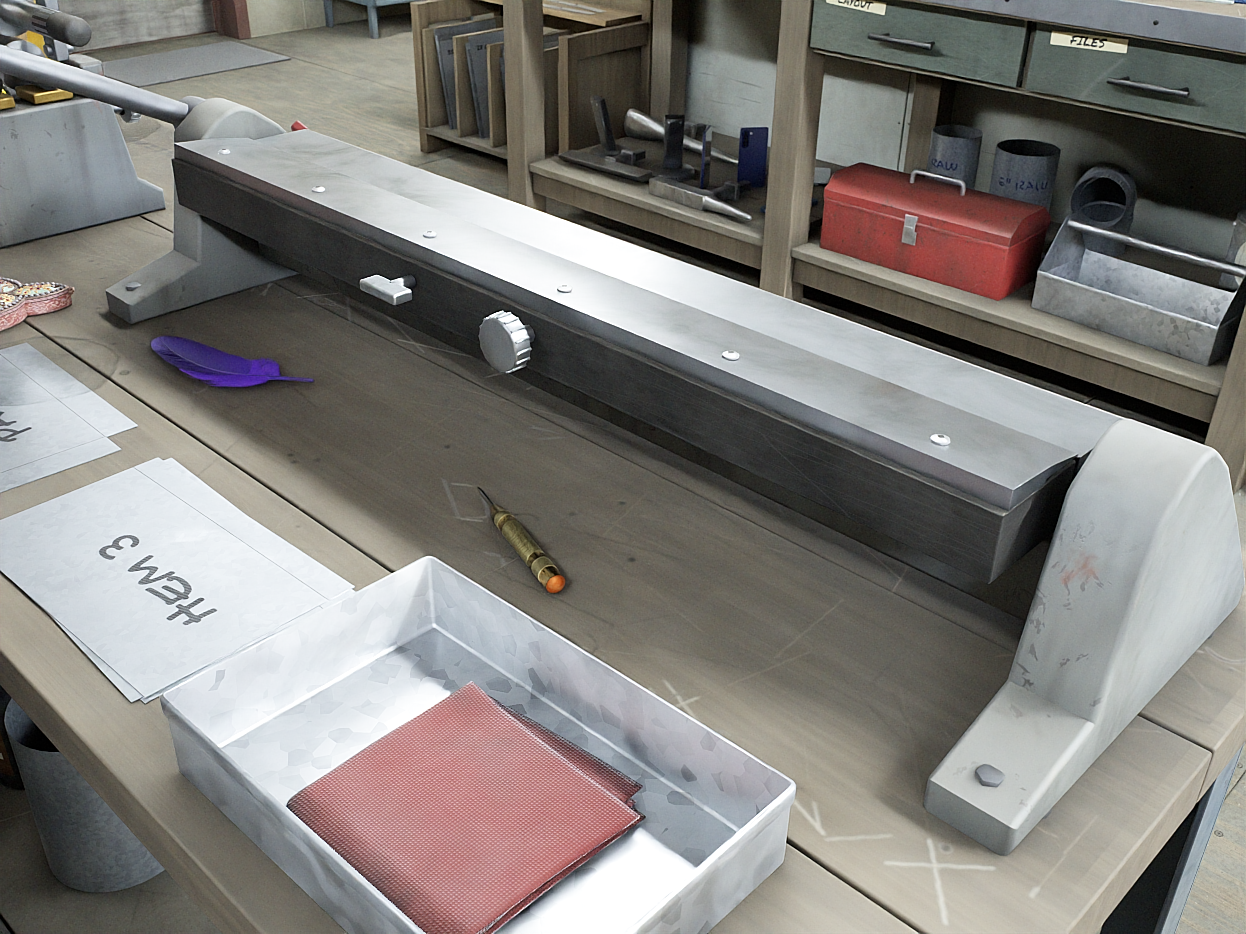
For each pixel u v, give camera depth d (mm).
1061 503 633
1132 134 3048
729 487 868
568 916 549
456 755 622
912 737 653
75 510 828
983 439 624
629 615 740
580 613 741
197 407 960
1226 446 2413
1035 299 2699
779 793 563
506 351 760
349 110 4842
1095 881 572
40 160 1238
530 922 546
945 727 660
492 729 639
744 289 813
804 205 2981
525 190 3610
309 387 991
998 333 2706
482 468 886
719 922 549
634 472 884
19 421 935
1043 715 613
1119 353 2514
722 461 811
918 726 660
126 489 851
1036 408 673
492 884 552
